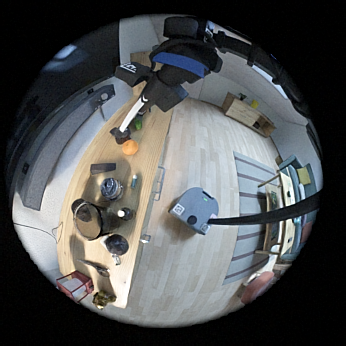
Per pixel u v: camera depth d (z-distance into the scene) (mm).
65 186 325
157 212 792
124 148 376
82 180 339
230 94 1307
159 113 570
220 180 964
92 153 405
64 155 298
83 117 278
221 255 595
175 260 595
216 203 693
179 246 661
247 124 1569
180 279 487
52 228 193
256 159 1186
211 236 701
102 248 230
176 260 595
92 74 199
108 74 286
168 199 850
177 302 298
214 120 1502
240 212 796
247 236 658
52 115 136
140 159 403
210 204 688
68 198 292
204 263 569
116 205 313
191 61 58
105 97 338
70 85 139
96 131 496
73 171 378
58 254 139
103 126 498
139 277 481
